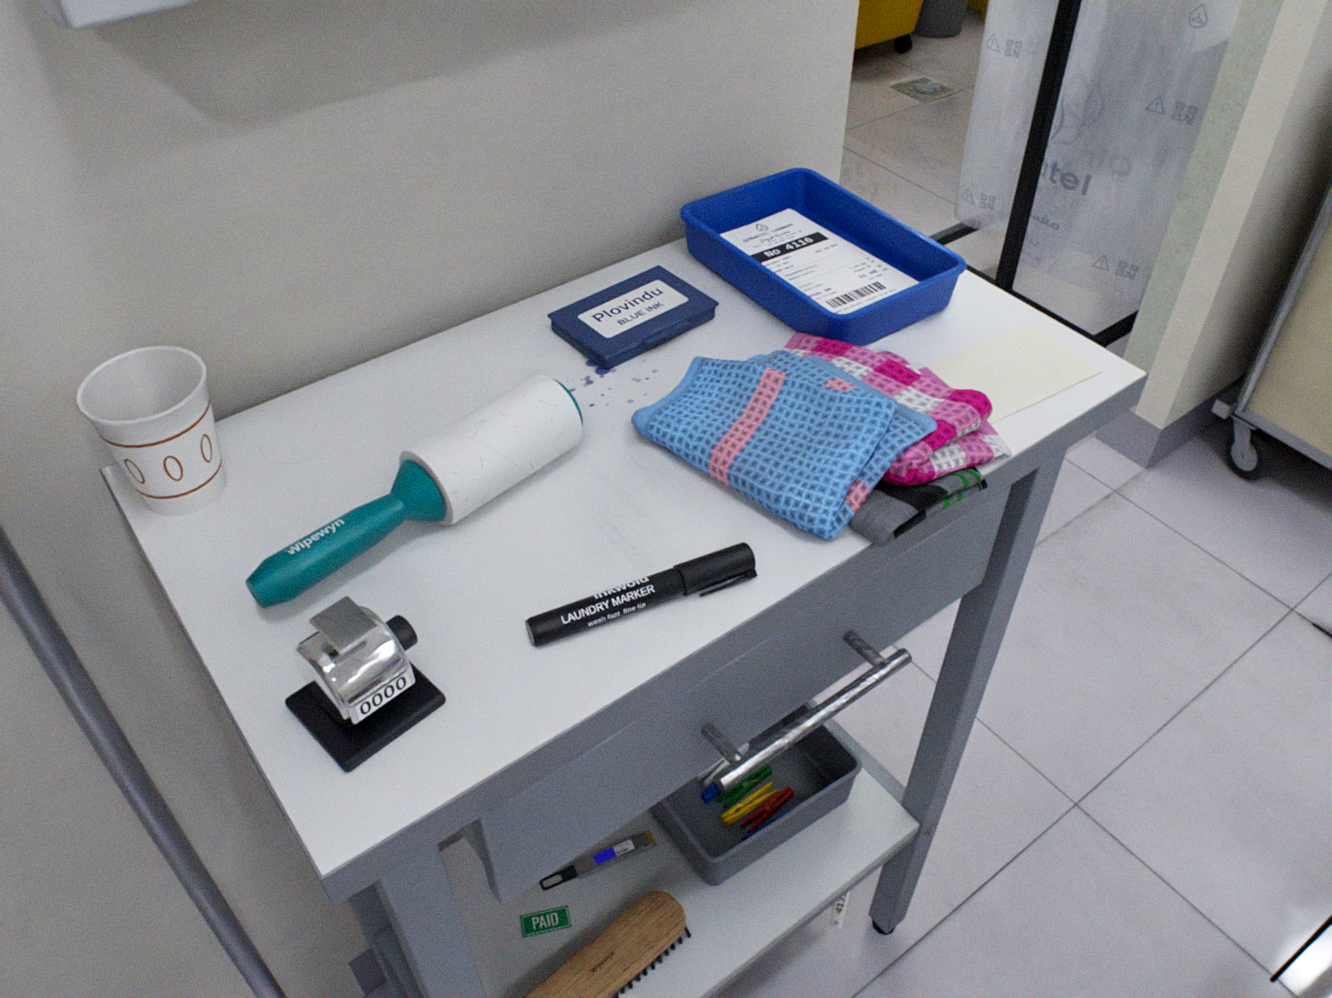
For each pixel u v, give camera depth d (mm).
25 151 564
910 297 763
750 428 658
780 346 773
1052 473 816
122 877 925
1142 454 2018
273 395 751
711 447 655
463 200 758
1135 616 1760
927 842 1210
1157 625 1746
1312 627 1742
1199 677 1668
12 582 638
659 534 634
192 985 1076
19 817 815
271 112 637
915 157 2980
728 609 592
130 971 1003
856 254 836
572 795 636
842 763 1161
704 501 655
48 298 616
